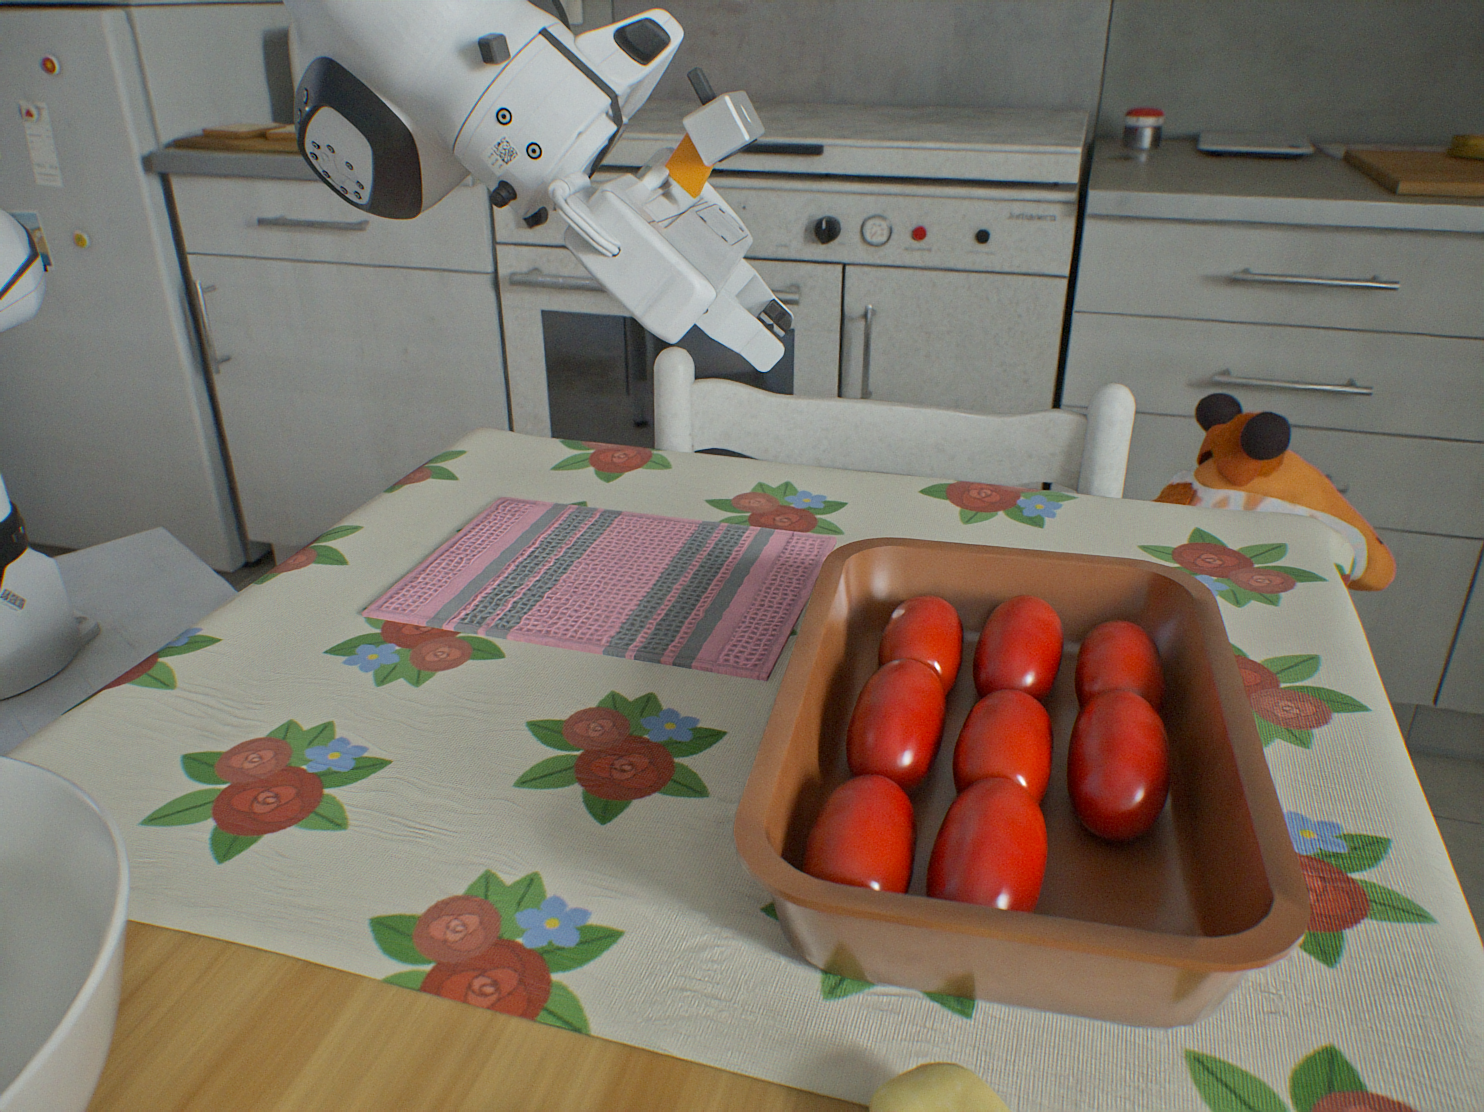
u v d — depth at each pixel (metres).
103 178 2.006
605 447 0.978
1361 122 1.934
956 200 1.629
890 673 0.574
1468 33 1.841
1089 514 0.858
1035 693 0.599
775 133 1.710
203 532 2.300
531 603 0.736
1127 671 0.585
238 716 0.629
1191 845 0.519
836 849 0.465
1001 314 1.679
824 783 0.561
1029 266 1.639
